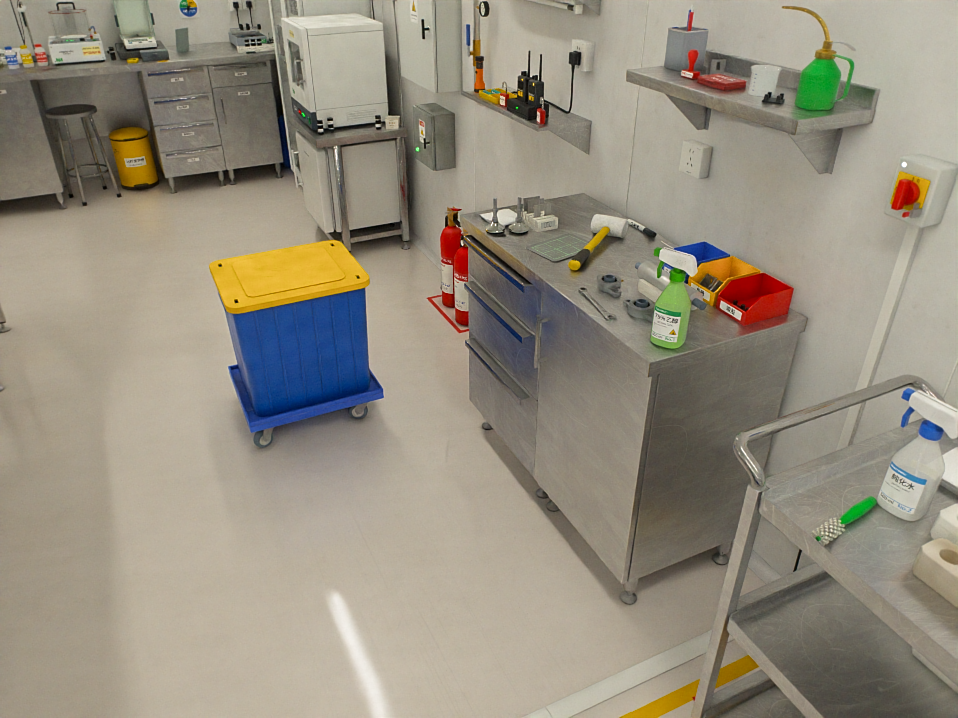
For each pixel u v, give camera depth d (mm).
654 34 2132
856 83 1590
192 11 5161
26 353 3323
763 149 1867
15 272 4044
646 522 1945
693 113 1991
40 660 1984
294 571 2241
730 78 1755
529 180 2991
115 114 5201
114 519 2433
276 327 2516
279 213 4778
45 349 3352
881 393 1465
